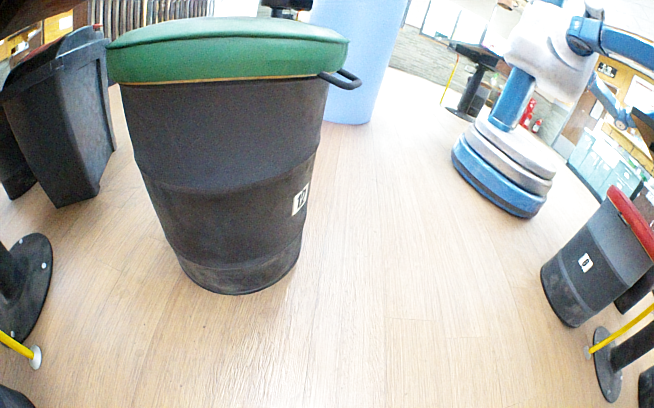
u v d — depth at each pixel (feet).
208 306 1.265
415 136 4.111
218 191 0.793
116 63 0.379
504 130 2.964
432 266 1.937
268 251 1.209
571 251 1.746
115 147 2.019
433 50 11.751
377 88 3.548
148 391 0.755
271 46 0.498
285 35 0.497
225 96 0.569
